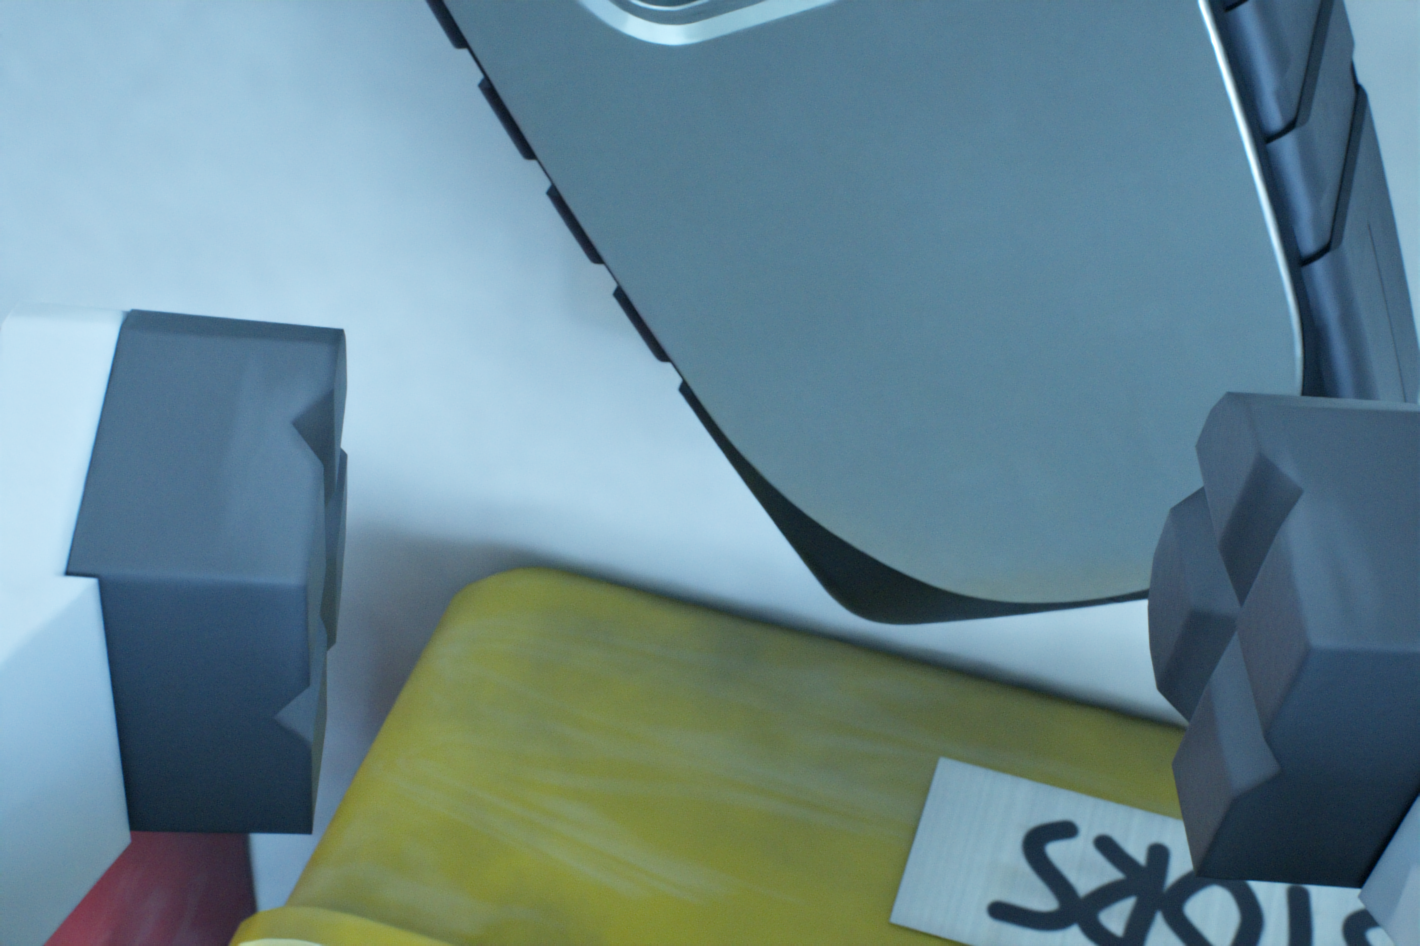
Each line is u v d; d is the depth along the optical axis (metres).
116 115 0.233
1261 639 0.097
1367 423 0.101
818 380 0.189
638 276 0.188
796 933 0.220
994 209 0.171
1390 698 0.094
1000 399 0.184
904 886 0.224
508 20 0.174
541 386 0.240
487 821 0.229
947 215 0.173
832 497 0.198
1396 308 0.188
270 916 0.219
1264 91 0.160
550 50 0.175
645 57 0.172
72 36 0.227
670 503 0.246
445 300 0.236
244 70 0.223
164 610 0.088
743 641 0.247
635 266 0.187
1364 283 0.175
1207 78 0.159
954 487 0.192
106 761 0.093
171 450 0.091
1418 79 0.184
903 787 0.233
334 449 0.097
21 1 0.226
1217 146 0.162
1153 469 0.184
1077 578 0.195
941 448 0.189
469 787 0.232
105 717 0.091
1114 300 0.174
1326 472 0.099
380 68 0.217
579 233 0.189
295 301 0.243
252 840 0.321
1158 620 0.112
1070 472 0.187
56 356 0.094
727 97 0.172
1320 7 0.174
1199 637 0.108
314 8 0.215
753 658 0.246
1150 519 0.188
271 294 0.244
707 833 0.228
